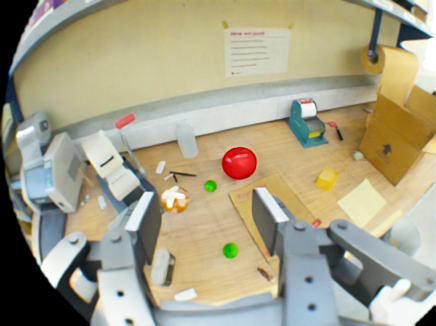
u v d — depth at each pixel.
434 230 1.049
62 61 0.418
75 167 0.527
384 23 0.818
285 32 0.708
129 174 0.477
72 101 0.531
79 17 0.318
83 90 0.534
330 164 0.696
